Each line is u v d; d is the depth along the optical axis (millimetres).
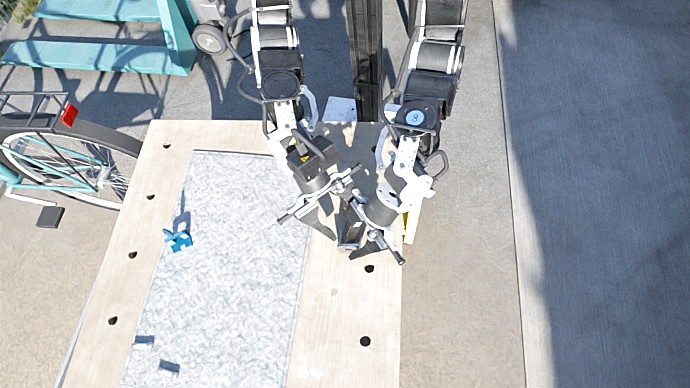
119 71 2112
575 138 1691
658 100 1736
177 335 691
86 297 1579
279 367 654
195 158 849
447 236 1555
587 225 1523
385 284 702
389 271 711
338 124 859
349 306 691
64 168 1465
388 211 604
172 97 1996
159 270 746
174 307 713
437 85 596
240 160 836
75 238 1699
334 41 2061
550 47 1919
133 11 2189
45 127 1006
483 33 1995
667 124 1681
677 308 1365
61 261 1657
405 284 1490
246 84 1987
